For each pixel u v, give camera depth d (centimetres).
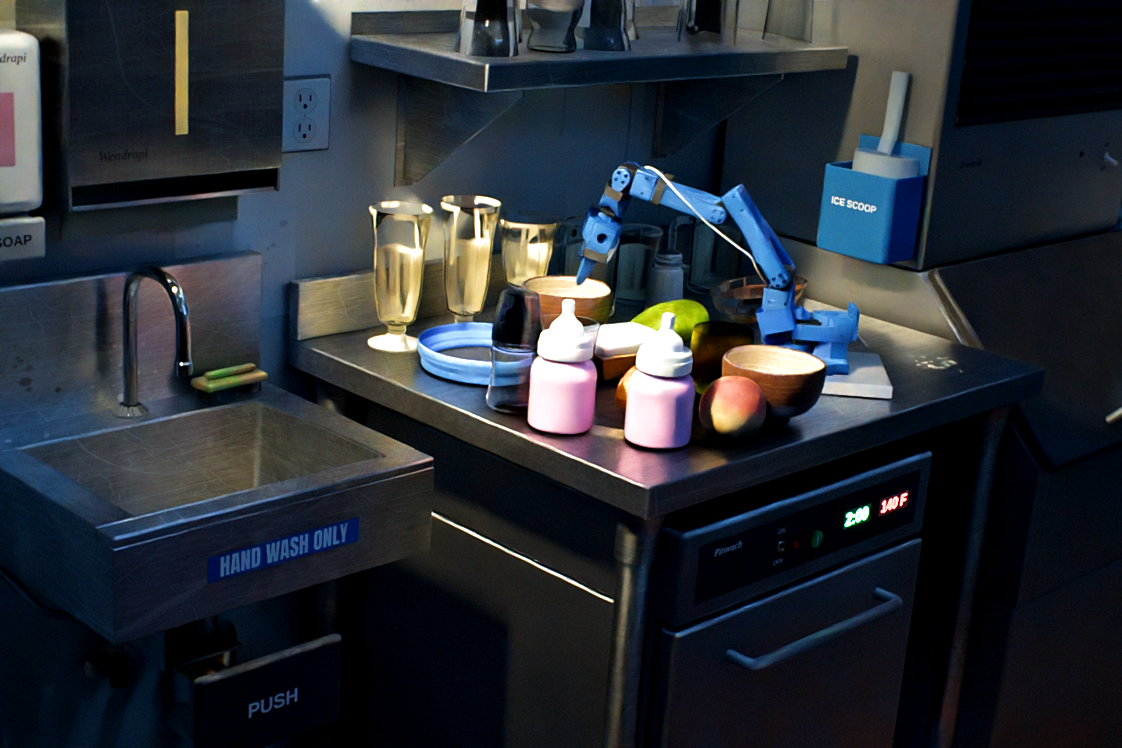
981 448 243.5
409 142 233.3
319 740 244.2
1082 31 270.8
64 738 221.0
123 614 175.1
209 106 197.2
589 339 197.9
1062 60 268.3
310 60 219.9
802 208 269.7
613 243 228.1
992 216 266.7
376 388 216.4
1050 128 272.1
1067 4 264.9
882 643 230.9
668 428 195.3
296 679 190.1
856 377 223.4
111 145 189.6
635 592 193.8
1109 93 282.3
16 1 189.1
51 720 218.9
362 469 195.0
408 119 232.6
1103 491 264.3
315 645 190.9
